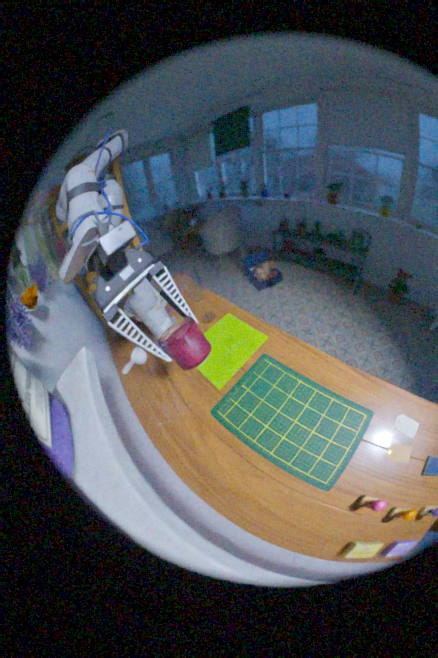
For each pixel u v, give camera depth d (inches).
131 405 13.70
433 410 12.65
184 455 10.97
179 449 11.34
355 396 15.73
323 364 18.75
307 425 13.94
